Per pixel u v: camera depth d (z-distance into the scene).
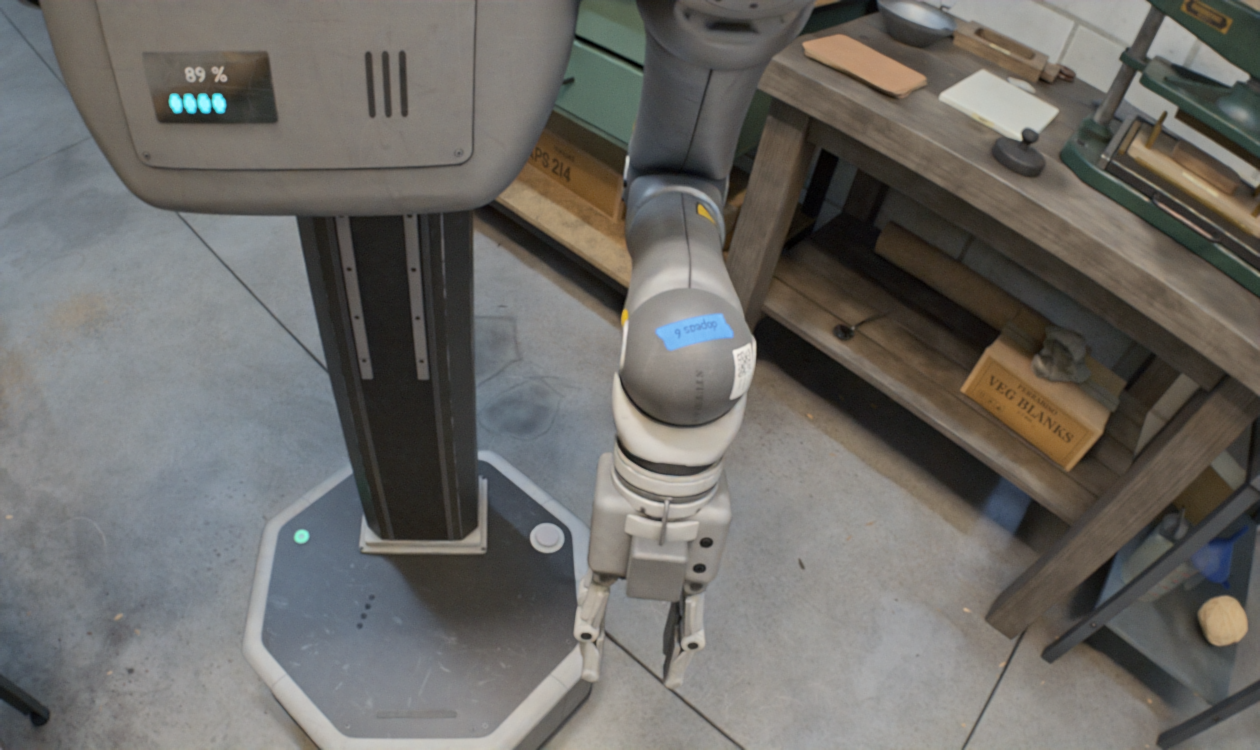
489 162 0.386
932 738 1.198
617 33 1.214
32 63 2.347
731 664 1.252
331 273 0.650
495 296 1.773
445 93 0.345
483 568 1.023
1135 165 0.903
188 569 1.198
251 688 1.087
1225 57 0.793
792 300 1.468
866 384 1.761
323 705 0.858
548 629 0.978
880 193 1.653
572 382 1.628
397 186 0.380
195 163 0.348
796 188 1.217
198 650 1.108
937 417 1.313
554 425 1.543
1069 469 1.266
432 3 0.309
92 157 1.959
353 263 0.641
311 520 1.026
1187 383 1.439
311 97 0.330
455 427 0.841
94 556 1.173
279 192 0.369
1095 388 1.256
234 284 1.678
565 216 1.693
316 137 0.347
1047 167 0.948
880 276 1.572
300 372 1.533
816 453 1.595
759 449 1.580
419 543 1.015
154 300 1.606
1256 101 0.794
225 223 1.823
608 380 1.647
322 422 1.457
